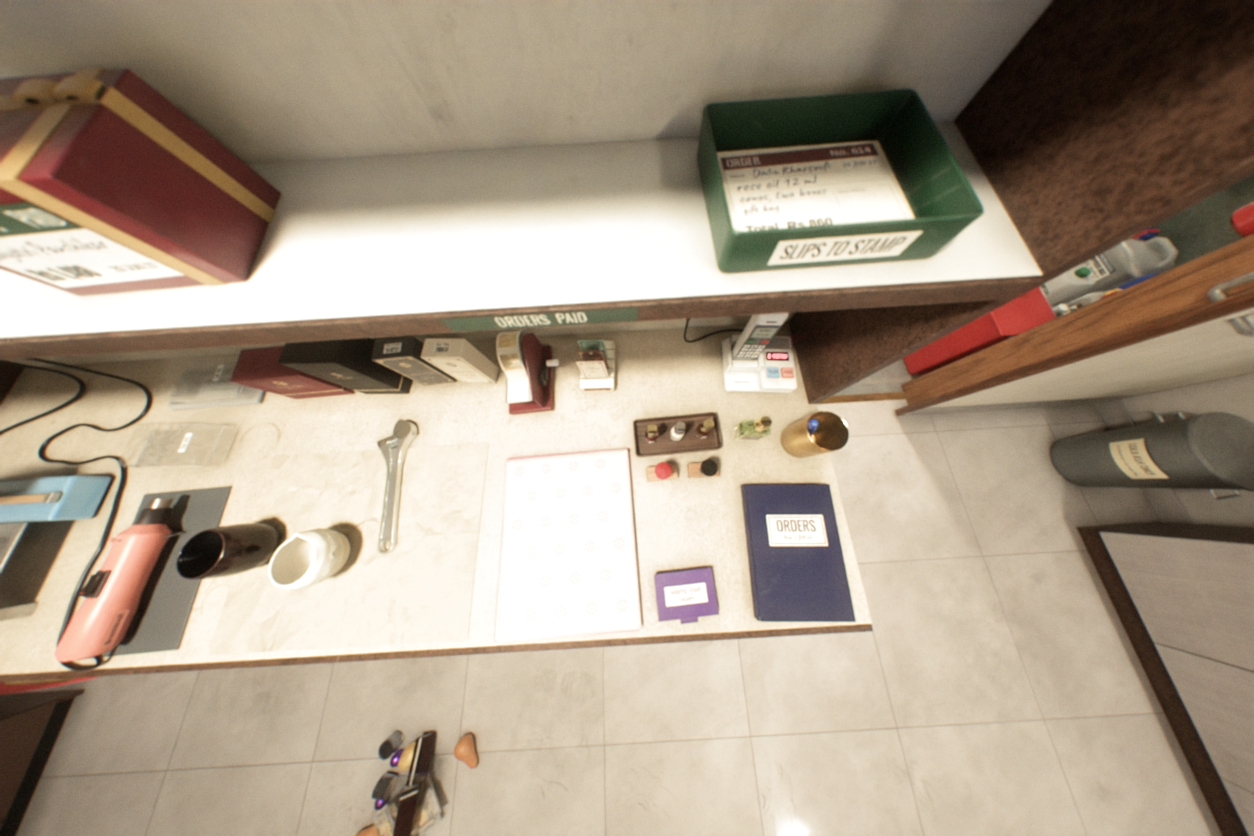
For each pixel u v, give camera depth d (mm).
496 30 216
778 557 469
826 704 1132
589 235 251
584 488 514
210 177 226
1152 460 1105
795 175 251
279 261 249
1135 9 182
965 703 1124
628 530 492
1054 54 217
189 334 232
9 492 498
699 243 246
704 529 501
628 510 501
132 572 463
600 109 263
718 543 494
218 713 1160
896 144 258
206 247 221
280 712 1157
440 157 285
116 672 455
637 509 513
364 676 1188
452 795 1073
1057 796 1040
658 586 462
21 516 485
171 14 201
